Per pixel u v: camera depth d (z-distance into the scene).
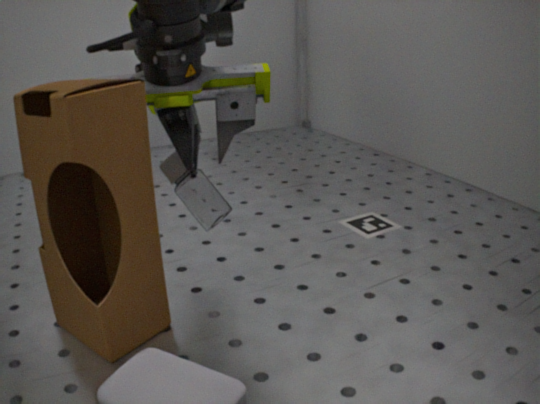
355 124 1.038
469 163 0.757
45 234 0.372
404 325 0.410
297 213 0.672
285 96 1.191
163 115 0.466
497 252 0.528
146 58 0.389
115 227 0.433
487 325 0.394
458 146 0.773
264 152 0.990
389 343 0.387
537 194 0.633
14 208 0.726
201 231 0.624
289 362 0.372
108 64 0.963
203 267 0.531
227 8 0.444
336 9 1.011
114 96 0.330
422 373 0.345
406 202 0.697
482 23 0.664
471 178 0.758
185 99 0.413
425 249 0.549
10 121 0.892
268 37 1.121
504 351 0.356
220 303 0.460
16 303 0.451
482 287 0.457
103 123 0.326
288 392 0.338
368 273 0.504
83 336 0.386
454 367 0.347
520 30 0.600
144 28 0.366
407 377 0.343
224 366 0.369
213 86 0.431
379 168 0.863
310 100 1.189
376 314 0.430
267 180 0.815
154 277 0.397
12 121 0.895
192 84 0.410
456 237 0.575
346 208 0.684
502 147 0.683
